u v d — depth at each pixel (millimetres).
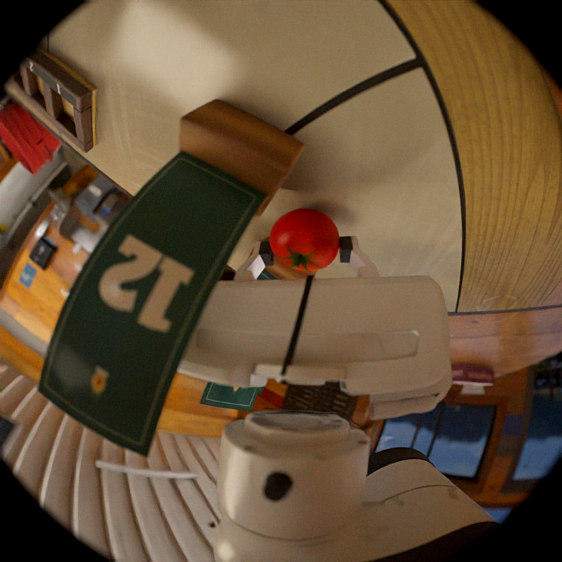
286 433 66
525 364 258
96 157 156
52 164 1403
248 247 253
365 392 80
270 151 85
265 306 119
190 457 1608
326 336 103
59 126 79
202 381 2517
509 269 97
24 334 816
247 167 91
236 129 80
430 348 81
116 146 135
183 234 79
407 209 114
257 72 66
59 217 1271
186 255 78
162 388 58
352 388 82
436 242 125
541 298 86
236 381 91
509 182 52
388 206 120
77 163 1720
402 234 136
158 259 72
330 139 94
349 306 107
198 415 2343
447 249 125
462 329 233
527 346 174
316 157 109
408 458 90
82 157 158
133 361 56
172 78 70
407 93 52
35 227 1013
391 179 101
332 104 74
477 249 106
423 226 119
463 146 58
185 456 1581
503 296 125
